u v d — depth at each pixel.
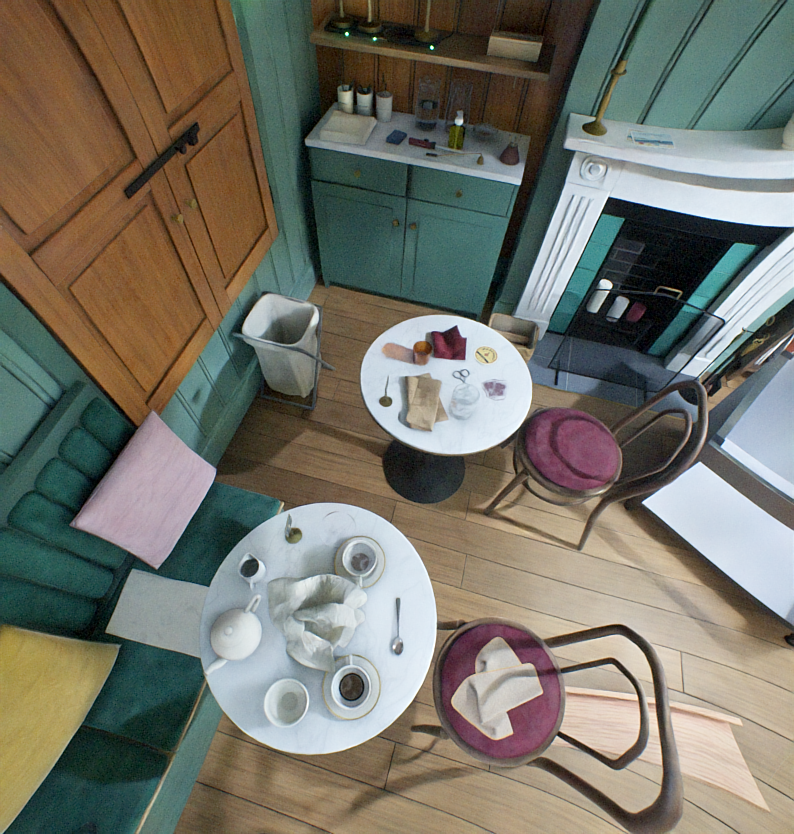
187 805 1.499
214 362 1.917
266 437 2.226
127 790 1.164
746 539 1.896
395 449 2.189
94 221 1.107
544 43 1.809
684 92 1.564
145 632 1.346
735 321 2.151
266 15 1.641
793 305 2.123
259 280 2.121
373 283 2.613
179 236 1.442
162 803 1.306
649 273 2.459
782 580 1.814
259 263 2.010
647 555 1.981
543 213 2.062
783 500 1.422
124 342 1.334
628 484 2.157
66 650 1.123
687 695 1.704
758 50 1.493
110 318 1.254
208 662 1.072
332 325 2.626
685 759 1.596
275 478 2.114
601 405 2.389
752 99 1.562
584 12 1.728
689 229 1.895
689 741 1.620
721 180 1.680
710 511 1.958
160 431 1.322
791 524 1.453
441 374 1.541
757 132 1.606
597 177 1.777
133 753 1.199
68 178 1.017
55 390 1.167
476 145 2.015
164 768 1.196
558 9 1.734
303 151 2.218
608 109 1.644
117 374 1.334
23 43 0.930
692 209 1.787
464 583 1.896
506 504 2.083
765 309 2.056
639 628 1.823
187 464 1.412
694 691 1.711
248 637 1.034
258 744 1.584
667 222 1.898
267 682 1.055
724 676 1.743
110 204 1.140
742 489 1.511
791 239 1.794
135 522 1.273
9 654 1.014
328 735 1.004
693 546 1.878
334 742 0.998
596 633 1.204
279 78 1.812
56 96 0.973
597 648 1.782
